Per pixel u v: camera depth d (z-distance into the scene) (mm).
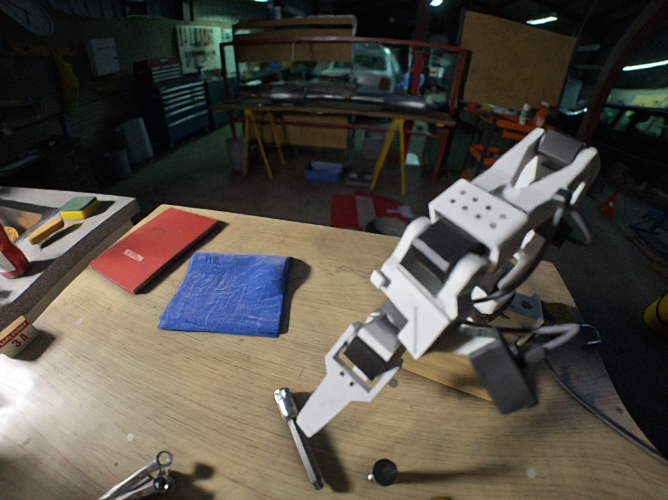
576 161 141
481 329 161
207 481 193
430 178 2895
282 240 474
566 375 265
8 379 231
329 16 2305
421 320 149
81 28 2005
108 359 277
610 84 2083
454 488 190
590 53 7728
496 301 212
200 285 376
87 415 219
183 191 2570
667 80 5526
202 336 315
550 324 239
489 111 1976
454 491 188
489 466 201
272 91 2278
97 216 539
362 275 407
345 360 296
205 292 365
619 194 3111
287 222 520
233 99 2447
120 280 368
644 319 1298
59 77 1934
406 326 158
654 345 1150
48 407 215
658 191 2188
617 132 3239
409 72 2662
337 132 3059
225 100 2467
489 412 243
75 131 2387
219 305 348
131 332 311
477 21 1888
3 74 1588
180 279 391
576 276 1661
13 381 230
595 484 174
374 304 362
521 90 2157
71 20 1901
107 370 266
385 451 221
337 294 376
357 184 2677
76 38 1994
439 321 139
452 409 249
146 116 3273
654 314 1230
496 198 141
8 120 1660
